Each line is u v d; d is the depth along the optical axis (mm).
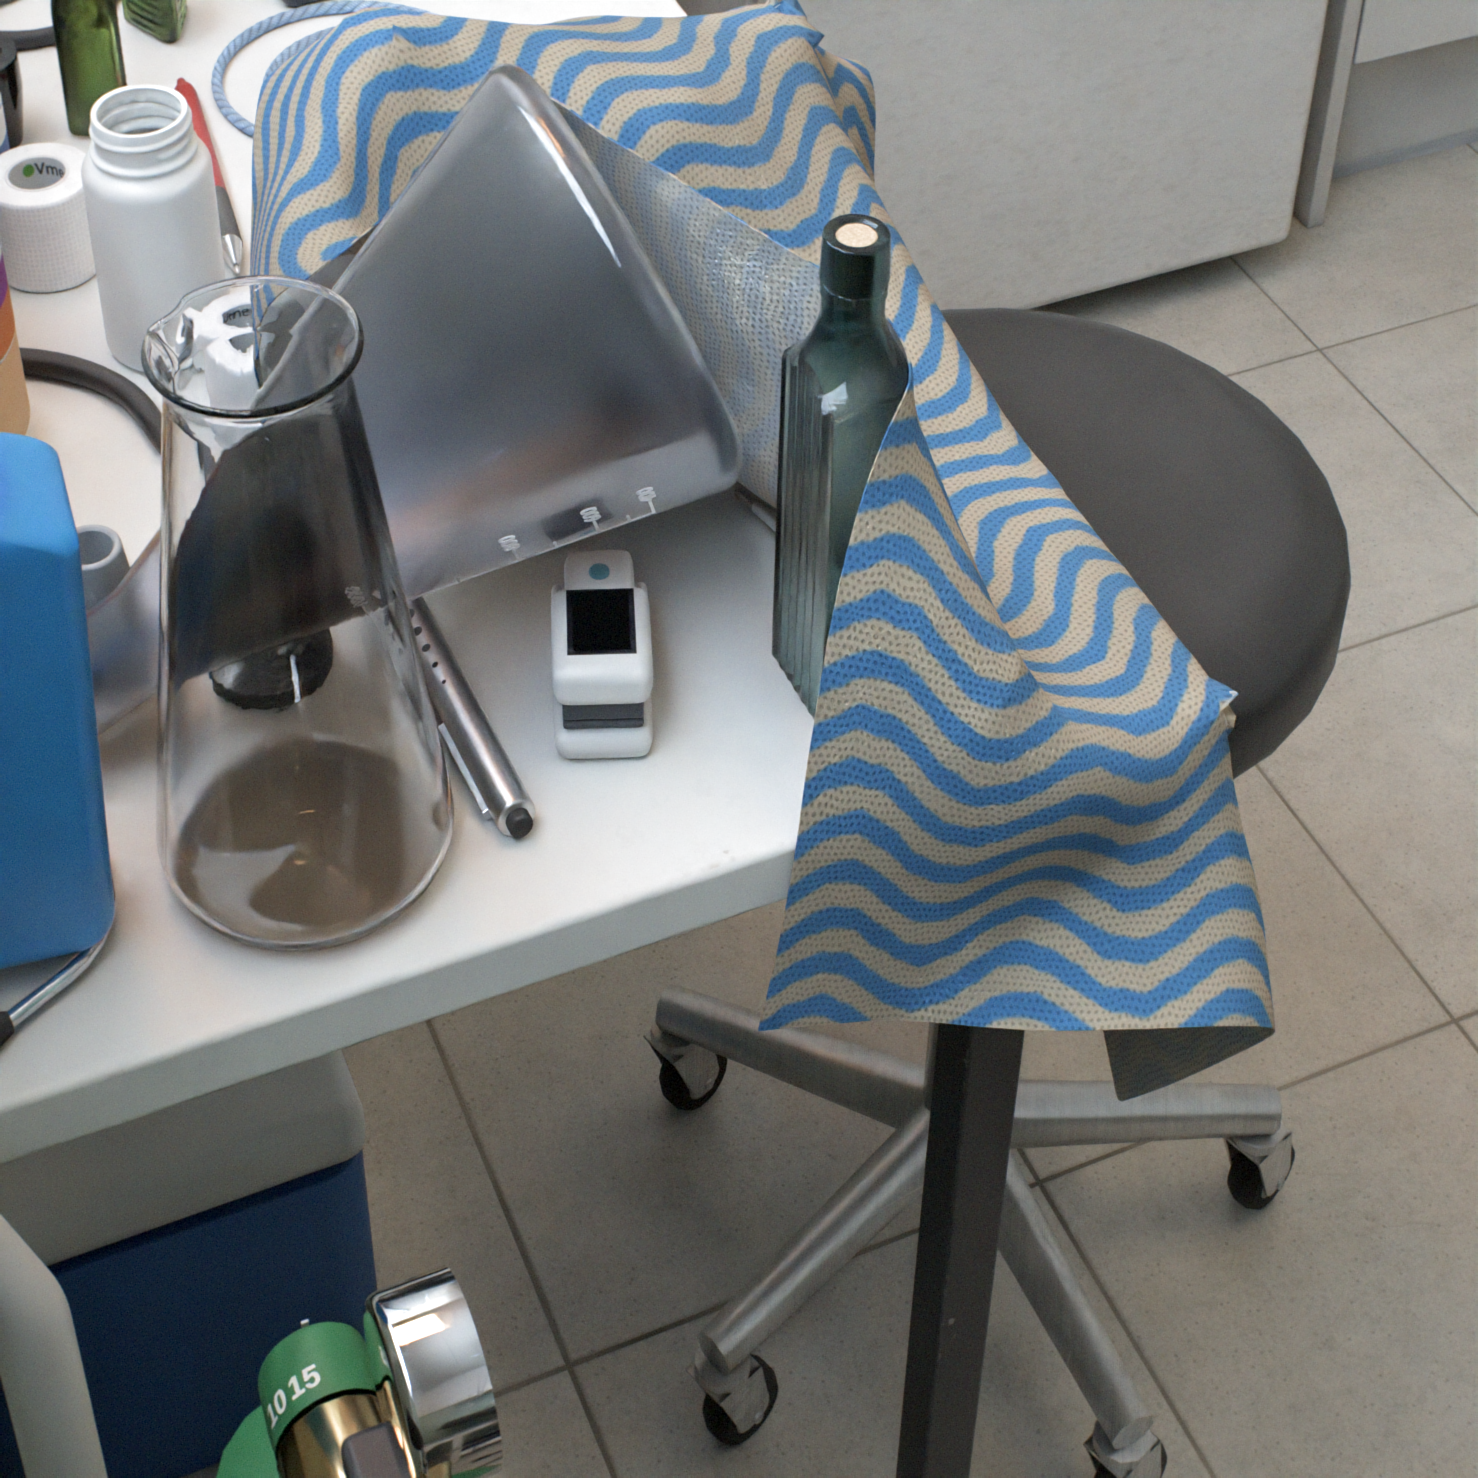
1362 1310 1584
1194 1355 1559
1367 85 2476
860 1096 1554
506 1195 1637
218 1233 1380
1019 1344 1563
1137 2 2131
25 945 715
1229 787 834
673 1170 1653
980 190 2174
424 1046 1723
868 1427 1520
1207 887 834
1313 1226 1628
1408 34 2372
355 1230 1434
